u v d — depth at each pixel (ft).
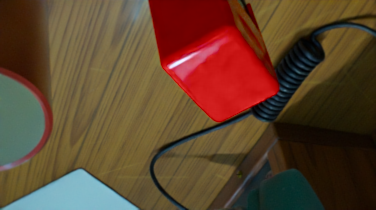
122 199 1.677
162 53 0.878
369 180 1.522
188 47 0.858
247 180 1.613
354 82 1.469
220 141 1.558
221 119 0.983
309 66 1.297
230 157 1.621
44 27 0.999
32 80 0.866
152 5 0.947
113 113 1.404
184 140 1.512
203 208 1.801
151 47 1.266
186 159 1.593
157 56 1.289
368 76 1.461
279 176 0.383
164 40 0.889
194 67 0.878
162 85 1.361
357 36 1.345
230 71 0.896
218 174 1.674
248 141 1.579
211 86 0.914
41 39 0.960
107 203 1.679
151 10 0.946
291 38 1.315
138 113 1.420
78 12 1.160
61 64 1.257
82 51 1.240
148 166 1.588
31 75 0.870
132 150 1.524
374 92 1.514
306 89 1.458
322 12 1.270
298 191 0.365
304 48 1.277
